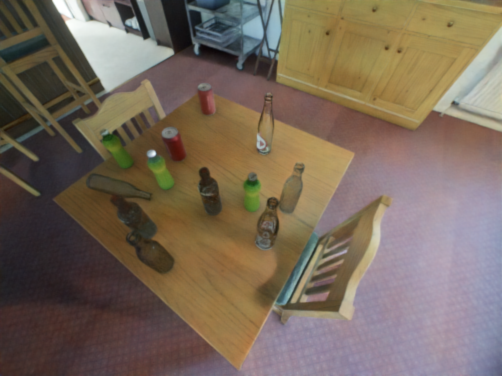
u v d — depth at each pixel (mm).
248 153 837
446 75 1583
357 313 1175
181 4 2608
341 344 1099
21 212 1543
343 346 1095
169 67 2655
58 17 1829
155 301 1217
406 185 1642
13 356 1085
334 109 2164
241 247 630
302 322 1154
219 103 1017
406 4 1454
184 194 734
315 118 2090
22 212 1543
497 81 1712
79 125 799
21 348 1103
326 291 596
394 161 1777
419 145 1875
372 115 2096
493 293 1223
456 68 1528
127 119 937
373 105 2019
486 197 1576
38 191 1616
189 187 750
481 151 1829
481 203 1549
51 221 1502
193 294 561
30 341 1119
